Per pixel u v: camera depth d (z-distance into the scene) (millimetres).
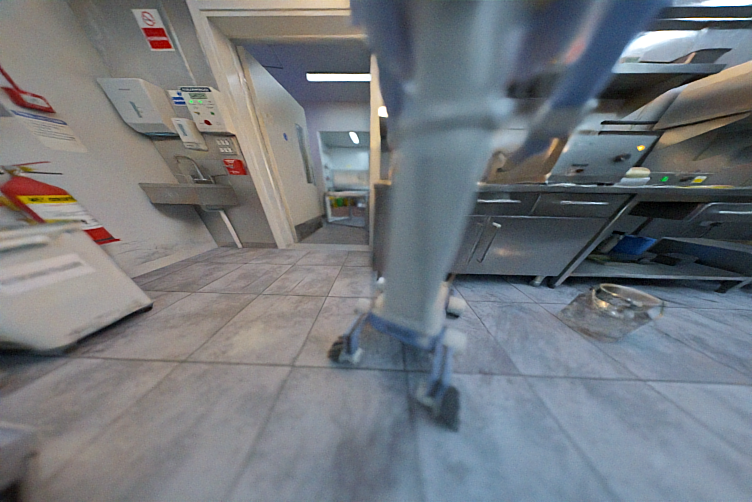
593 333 763
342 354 608
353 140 4710
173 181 1420
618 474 398
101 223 1061
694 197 789
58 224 640
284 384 569
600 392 561
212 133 1208
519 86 990
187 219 1536
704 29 894
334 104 2625
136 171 1203
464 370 623
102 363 626
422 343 432
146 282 1150
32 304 555
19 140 811
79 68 961
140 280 1173
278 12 909
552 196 801
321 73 1951
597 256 1324
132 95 1036
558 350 708
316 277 1252
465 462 412
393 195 329
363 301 664
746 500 367
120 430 456
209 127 1149
